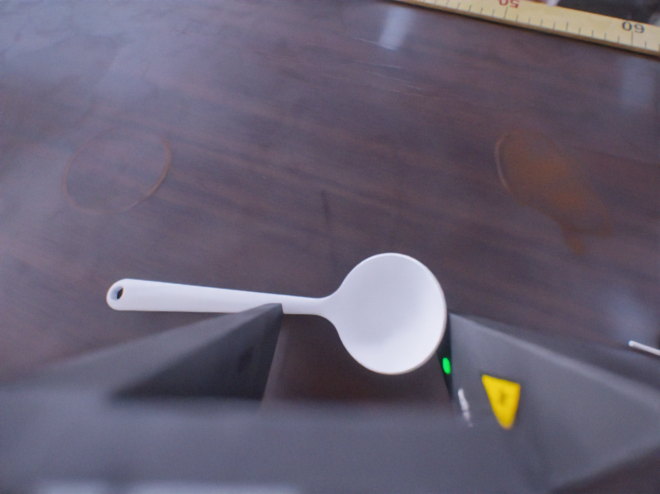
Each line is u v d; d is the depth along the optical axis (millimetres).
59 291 147
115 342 137
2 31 226
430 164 170
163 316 141
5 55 216
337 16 222
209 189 167
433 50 205
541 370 55
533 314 137
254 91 195
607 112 180
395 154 173
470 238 152
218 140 180
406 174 168
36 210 165
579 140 173
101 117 190
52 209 165
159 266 151
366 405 125
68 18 230
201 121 186
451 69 198
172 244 155
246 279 147
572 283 142
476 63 199
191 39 216
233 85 198
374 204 161
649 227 152
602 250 148
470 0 219
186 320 140
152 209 163
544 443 54
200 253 153
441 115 183
